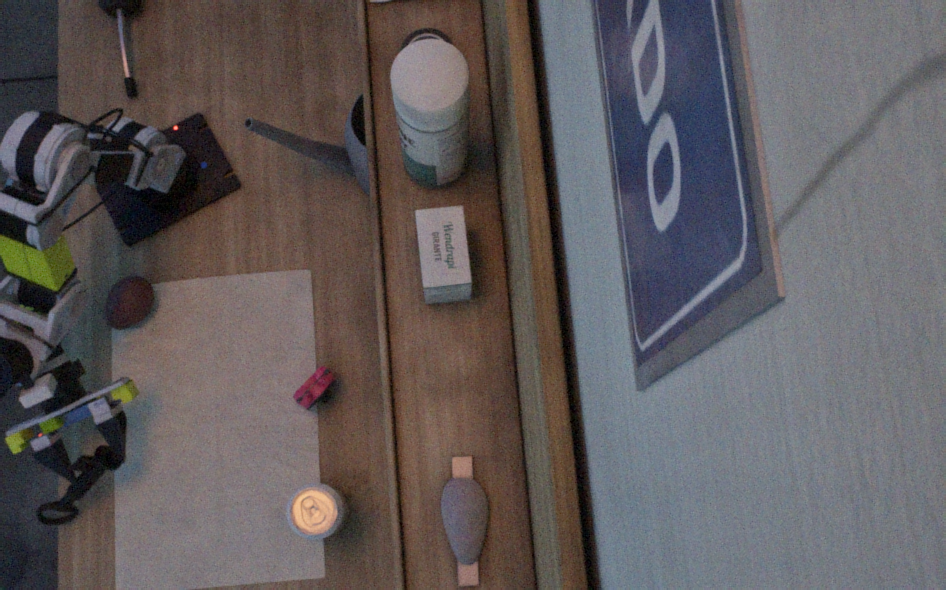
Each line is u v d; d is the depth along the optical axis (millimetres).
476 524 899
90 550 1287
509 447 935
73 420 1226
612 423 574
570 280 710
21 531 2173
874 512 220
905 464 203
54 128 1036
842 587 243
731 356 322
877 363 213
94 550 1287
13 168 1040
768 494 295
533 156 739
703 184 332
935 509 192
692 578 403
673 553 435
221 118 1407
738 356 314
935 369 188
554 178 756
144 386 1329
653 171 405
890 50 195
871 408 218
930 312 188
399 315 962
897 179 197
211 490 1301
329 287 1356
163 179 1310
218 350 1338
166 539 1289
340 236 1370
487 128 1000
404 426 940
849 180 220
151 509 1296
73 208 1381
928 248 187
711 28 308
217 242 1370
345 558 1283
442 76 797
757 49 273
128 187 1377
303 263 1363
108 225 1376
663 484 445
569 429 698
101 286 1358
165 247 1369
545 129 789
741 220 293
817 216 240
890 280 203
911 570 204
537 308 715
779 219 266
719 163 311
